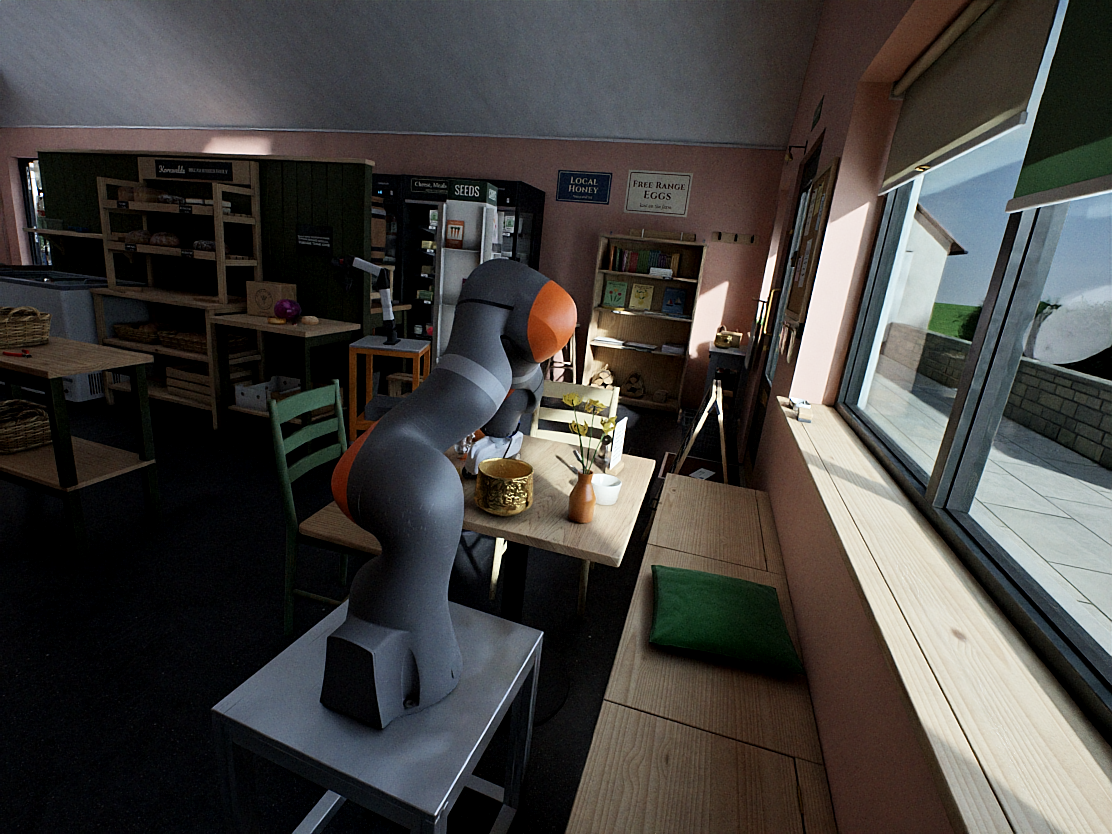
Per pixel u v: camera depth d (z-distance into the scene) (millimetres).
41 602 1947
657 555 1826
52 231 4184
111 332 4041
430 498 836
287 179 3671
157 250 3696
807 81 3988
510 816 1239
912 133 1788
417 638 918
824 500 1300
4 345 2213
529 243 5723
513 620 1738
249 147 6594
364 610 901
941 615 872
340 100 5767
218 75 5859
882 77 1964
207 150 6790
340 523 1825
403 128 5916
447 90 5301
